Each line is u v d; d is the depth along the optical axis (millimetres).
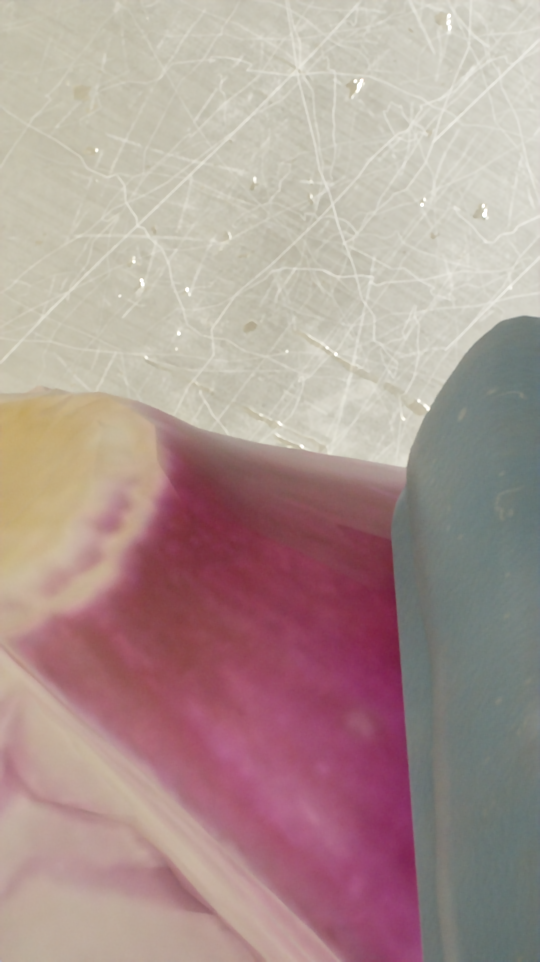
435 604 108
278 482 125
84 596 116
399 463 491
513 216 474
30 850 125
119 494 119
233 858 115
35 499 121
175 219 442
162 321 452
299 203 452
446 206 466
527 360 116
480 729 96
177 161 437
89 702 116
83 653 116
